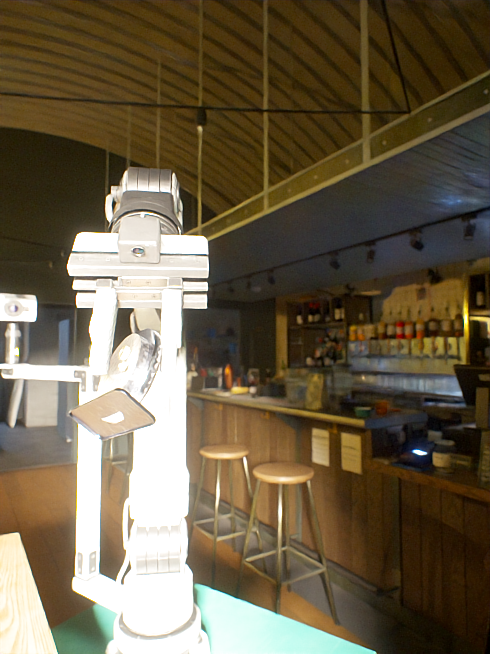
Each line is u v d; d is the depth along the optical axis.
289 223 2.947
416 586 2.181
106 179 6.031
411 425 2.333
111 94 4.850
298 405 2.749
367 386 5.396
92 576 0.871
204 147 5.546
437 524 2.097
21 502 4.116
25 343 8.868
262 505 3.295
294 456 3.000
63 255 3.809
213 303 6.827
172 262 0.362
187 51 4.077
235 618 0.888
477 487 1.692
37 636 0.574
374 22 3.411
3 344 9.301
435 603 2.092
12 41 3.960
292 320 6.442
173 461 0.729
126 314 6.089
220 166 5.826
